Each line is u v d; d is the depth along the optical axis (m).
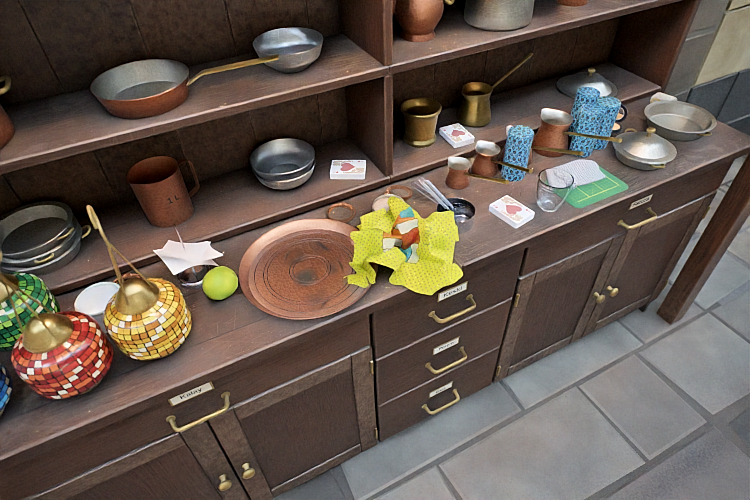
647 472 1.529
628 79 1.629
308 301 1.008
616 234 1.406
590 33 1.611
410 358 1.276
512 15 1.164
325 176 1.277
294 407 1.167
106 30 0.982
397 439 1.625
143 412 0.924
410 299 1.109
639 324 1.937
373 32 1.055
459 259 1.090
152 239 1.118
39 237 1.054
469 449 1.597
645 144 1.292
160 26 1.022
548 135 1.338
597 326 1.774
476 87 1.442
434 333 1.258
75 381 0.797
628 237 1.439
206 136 1.214
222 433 1.085
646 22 1.560
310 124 1.331
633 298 1.784
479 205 1.224
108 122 0.921
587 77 1.550
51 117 0.941
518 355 1.610
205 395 0.978
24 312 0.857
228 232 1.139
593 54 1.679
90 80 1.022
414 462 1.570
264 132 1.281
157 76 1.030
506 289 1.289
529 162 1.335
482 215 1.196
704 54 1.996
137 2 0.977
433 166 1.320
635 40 1.614
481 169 1.294
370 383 1.256
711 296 2.028
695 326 1.923
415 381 1.369
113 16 0.973
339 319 0.987
